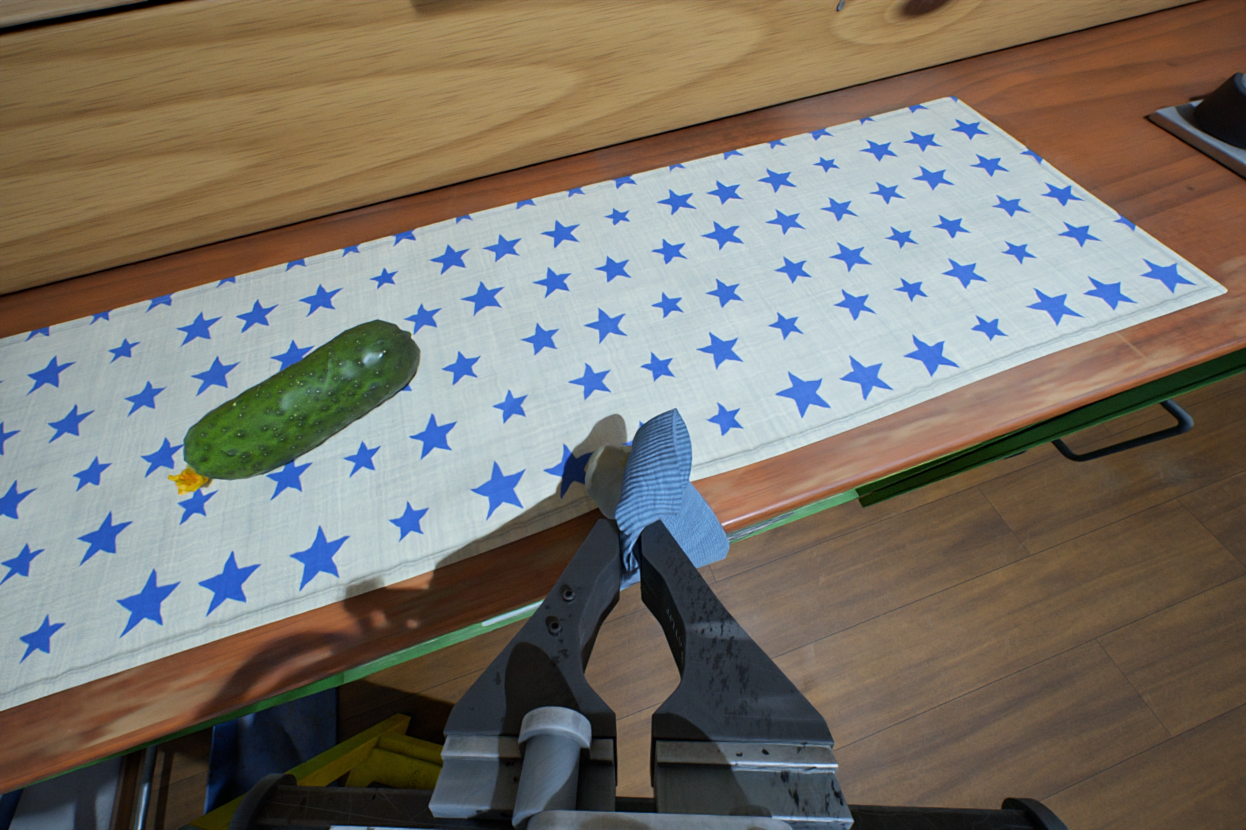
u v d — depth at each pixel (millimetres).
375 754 696
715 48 326
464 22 265
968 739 781
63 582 216
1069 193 313
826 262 293
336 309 296
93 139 257
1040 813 78
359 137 302
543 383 258
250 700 192
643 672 856
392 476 234
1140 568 899
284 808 83
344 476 236
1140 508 956
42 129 247
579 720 82
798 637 871
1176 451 1013
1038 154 338
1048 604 876
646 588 143
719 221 318
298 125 284
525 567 209
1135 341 252
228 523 226
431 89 290
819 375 251
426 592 206
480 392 257
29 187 268
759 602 906
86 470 246
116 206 291
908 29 362
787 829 66
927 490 1000
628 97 337
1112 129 349
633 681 850
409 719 817
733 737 86
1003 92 382
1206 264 277
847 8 331
